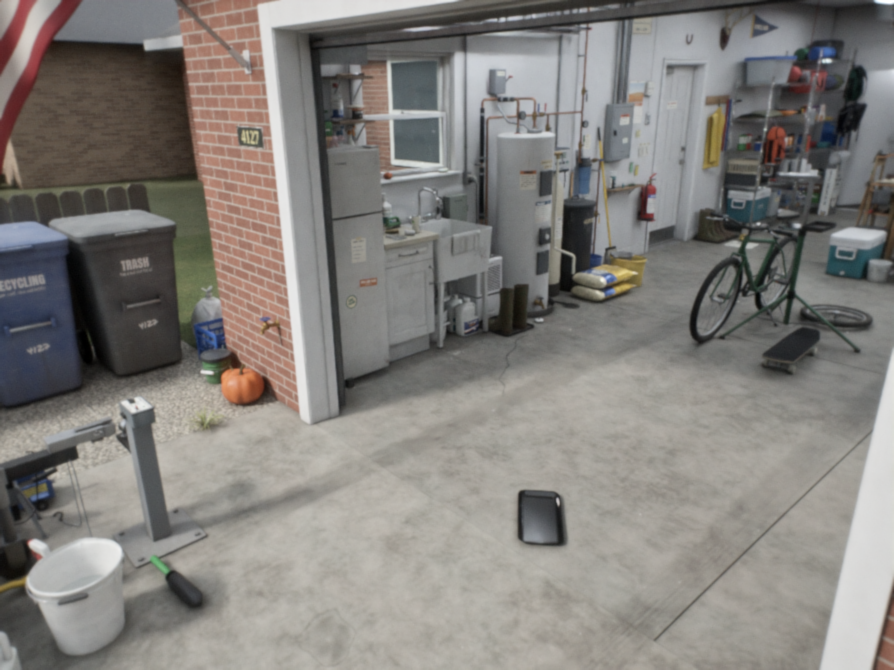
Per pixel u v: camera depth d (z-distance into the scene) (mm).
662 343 5093
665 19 6923
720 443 3675
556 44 5926
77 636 2343
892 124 9854
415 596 2608
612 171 6850
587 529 2981
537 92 5916
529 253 5559
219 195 4152
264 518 3098
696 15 7282
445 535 2955
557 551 2844
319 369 3888
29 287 4069
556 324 5538
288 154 3417
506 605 2556
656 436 3755
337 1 2781
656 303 6021
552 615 2506
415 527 3012
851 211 9952
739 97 8381
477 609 2539
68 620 2305
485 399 4230
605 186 6722
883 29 9239
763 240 5118
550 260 6129
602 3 2170
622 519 3047
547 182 5408
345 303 4267
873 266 6480
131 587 2693
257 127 3587
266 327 3940
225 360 4486
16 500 2947
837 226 8980
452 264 4893
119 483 3402
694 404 4121
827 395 4216
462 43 5211
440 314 4971
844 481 3320
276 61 3256
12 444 3805
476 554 2833
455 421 3958
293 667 2306
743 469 3427
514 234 5521
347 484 3348
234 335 4524
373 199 4212
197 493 3302
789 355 4563
